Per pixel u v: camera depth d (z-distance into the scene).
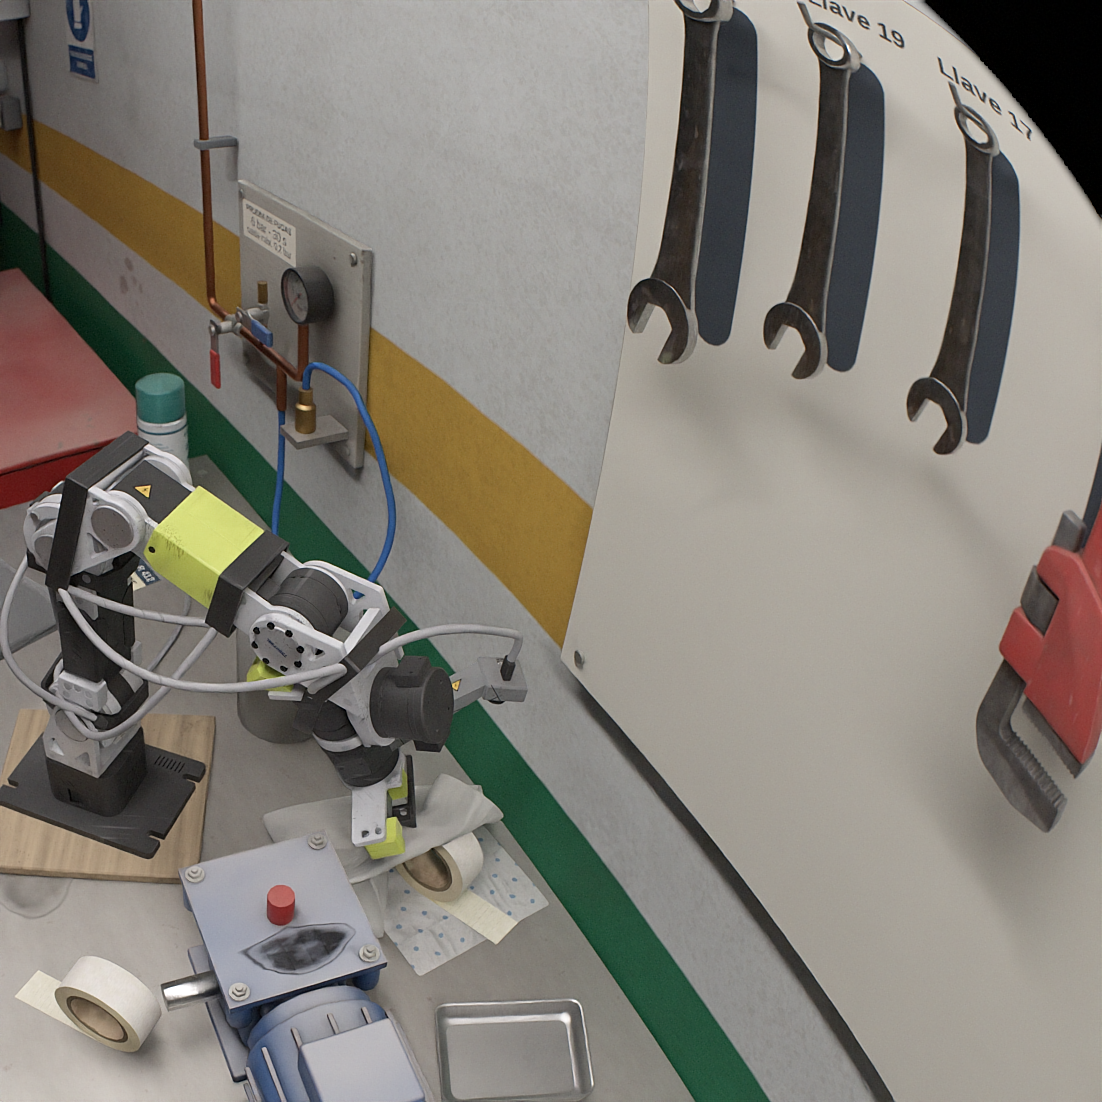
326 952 0.833
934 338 0.372
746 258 0.483
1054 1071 0.402
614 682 0.788
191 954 0.981
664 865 0.825
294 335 1.111
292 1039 0.785
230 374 1.359
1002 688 0.372
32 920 1.027
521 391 0.795
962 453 0.388
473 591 0.989
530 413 0.796
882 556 0.479
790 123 0.385
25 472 1.556
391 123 0.783
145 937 1.009
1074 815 0.373
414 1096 0.703
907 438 0.425
